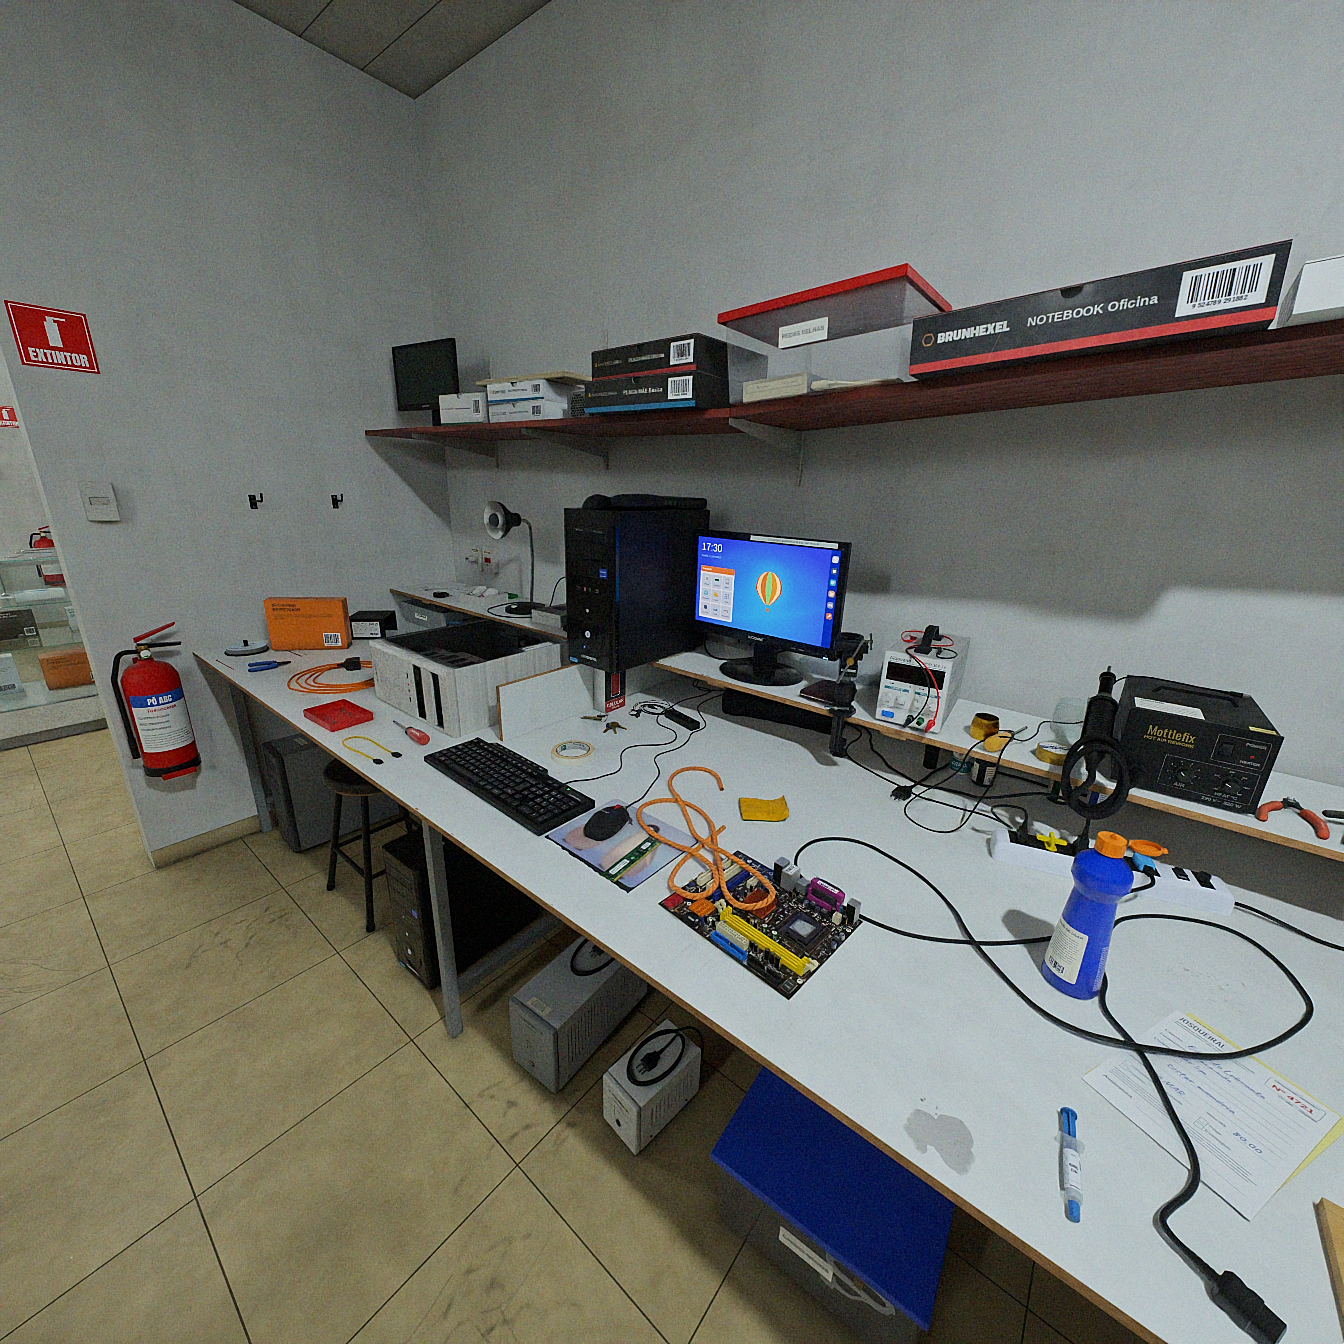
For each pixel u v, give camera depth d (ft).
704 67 4.899
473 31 6.128
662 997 5.389
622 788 4.039
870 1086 2.076
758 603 4.801
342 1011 5.138
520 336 7.021
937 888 3.129
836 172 4.442
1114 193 3.509
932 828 3.687
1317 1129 1.970
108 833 7.503
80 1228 3.619
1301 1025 2.351
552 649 5.325
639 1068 4.260
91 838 7.391
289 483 7.119
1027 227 3.801
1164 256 3.435
